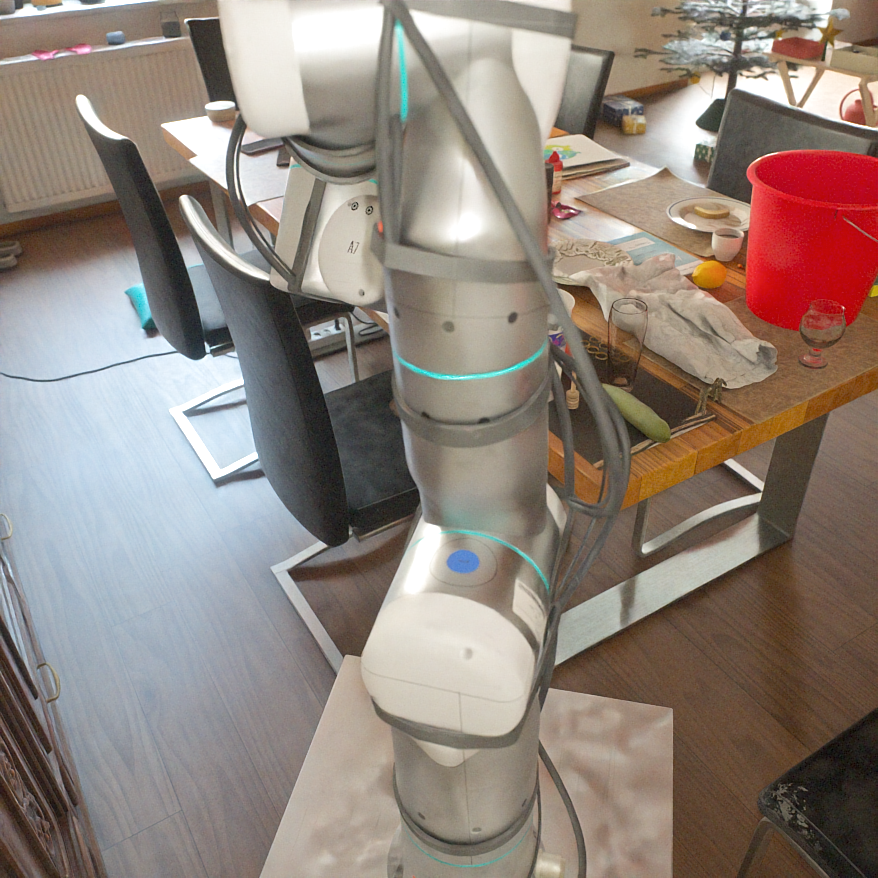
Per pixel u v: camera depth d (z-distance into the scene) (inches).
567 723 38.79
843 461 95.98
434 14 16.70
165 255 80.32
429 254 18.94
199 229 57.28
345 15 16.73
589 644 75.37
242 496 93.71
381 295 29.51
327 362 115.95
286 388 57.06
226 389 108.23
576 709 39.37
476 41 17.29
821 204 53.39
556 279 65.95
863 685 71.84
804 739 67.88
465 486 22.86
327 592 81.91
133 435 103.44
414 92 17.92
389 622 22.81
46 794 47.84
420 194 19.01
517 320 20.35
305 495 63.55
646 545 85.02
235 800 64.91
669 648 75.48
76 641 77.82
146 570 84.91
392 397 75.26
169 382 112.88
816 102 207.87
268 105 17.58
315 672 74.35
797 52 153.80
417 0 16.52
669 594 79.87
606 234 74.71
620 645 75.89
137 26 148.69
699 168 172.94
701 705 70.66
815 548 85.03
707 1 192.90
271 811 64.13
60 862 41.30
